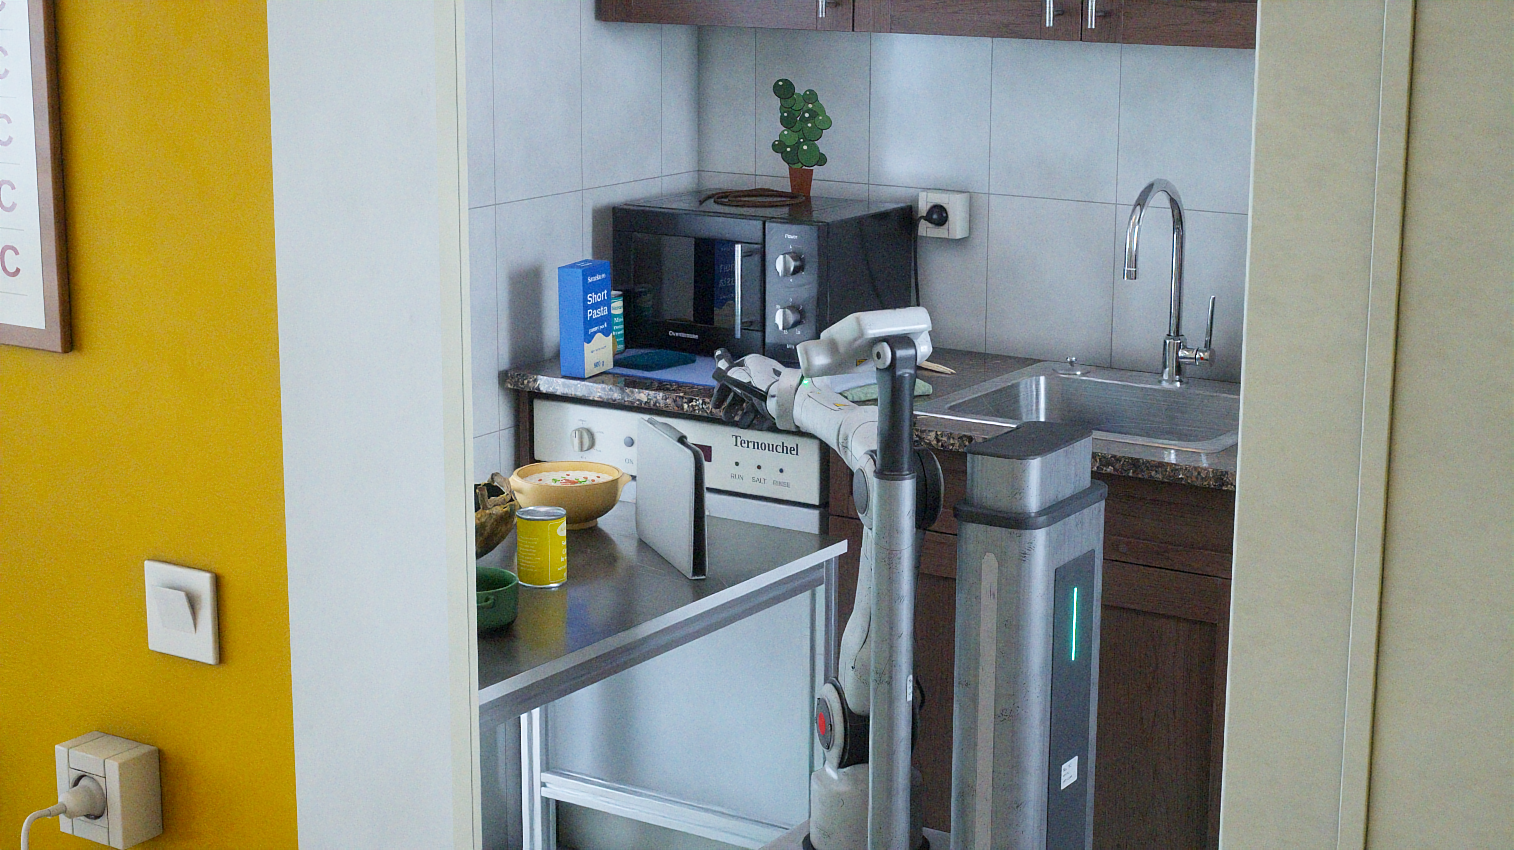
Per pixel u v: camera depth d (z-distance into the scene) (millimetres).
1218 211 4274
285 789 2097
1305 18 1010
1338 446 1034
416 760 2219
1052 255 4462
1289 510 1051
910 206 4557
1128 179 4355
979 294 4557
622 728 4453
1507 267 982
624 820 4561
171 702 2156
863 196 4655
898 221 4526
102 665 2197
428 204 2143
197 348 2061
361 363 2095
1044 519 3024
